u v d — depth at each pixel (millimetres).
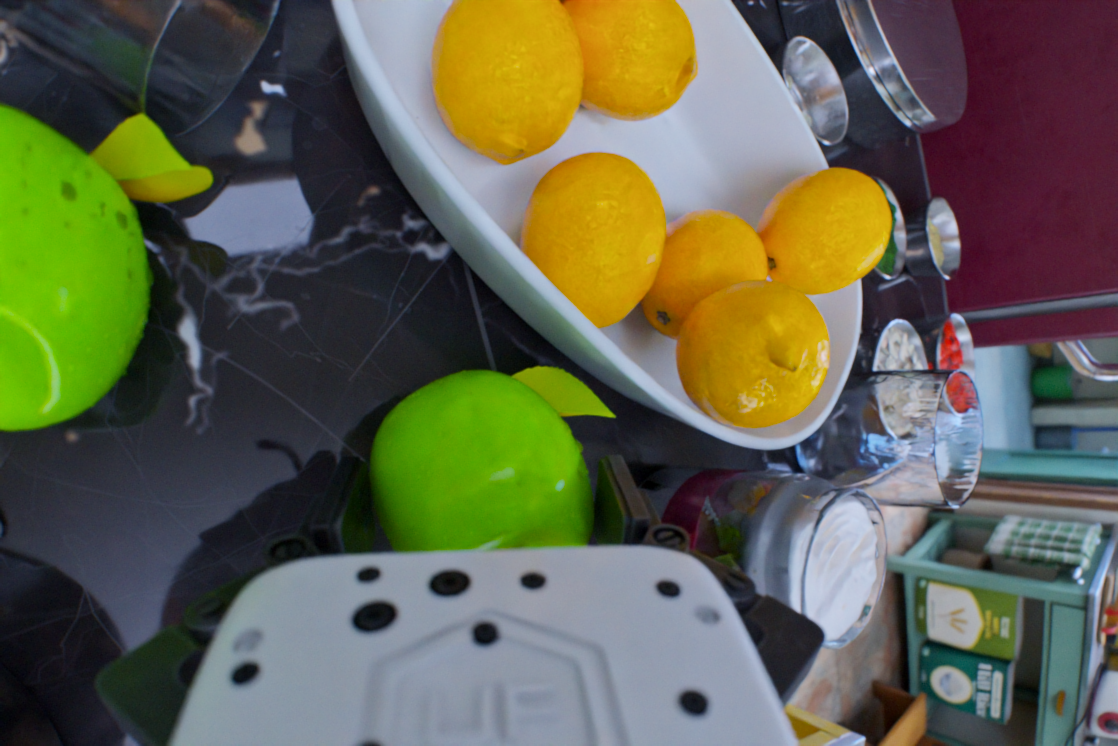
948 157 531
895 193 449
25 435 134
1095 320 472
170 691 88
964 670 1869
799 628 129
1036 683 2095
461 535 146
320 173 184
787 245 233
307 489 189
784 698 110
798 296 186
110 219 106
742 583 137
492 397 158
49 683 138
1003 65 452
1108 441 3137
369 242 197
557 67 170
